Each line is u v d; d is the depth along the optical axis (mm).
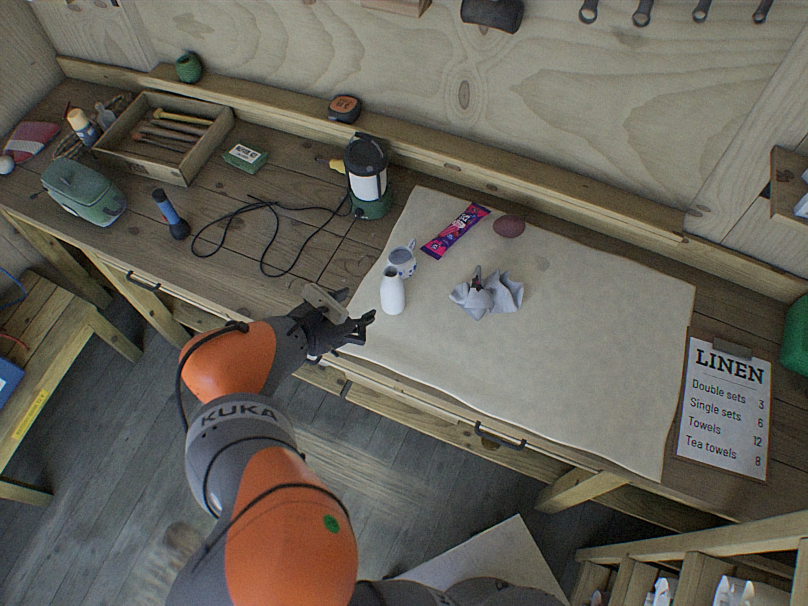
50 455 1836
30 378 1540
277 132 1418
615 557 1298
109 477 1802
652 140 955
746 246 1075
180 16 1179
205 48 1251
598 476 1138
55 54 1542
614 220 1059
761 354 1063
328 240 1227
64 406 1939
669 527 1507
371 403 1731
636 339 1090
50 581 1600
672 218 1057
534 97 996
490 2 805
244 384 699
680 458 957
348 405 1949
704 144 905
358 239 1227
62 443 1862
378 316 1125
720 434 977
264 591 353
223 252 1215
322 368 1795
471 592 906
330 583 377
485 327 1110
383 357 1078
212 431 533
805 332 998
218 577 368
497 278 1115
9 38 1357
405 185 1309
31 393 1514
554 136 1058
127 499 1763
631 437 985
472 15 824
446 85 1064
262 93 1269
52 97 1565
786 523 659
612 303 1135
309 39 1099
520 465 1622
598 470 1123
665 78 833
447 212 1264
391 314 1124
